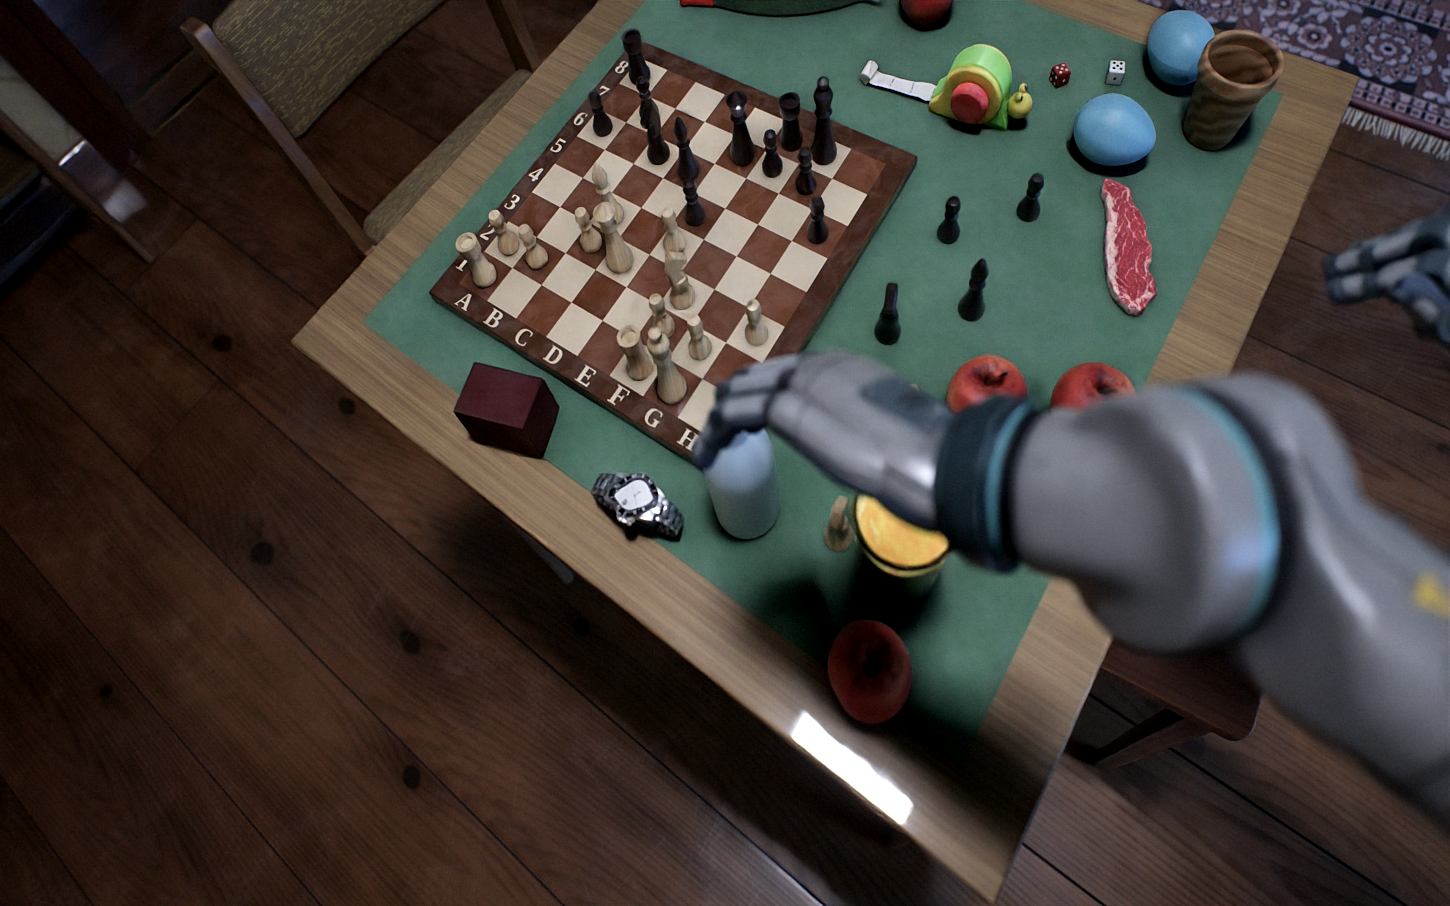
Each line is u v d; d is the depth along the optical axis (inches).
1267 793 47.64
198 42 40.69
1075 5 35.16
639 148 34.07
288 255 75.67
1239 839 46.86
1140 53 33.51
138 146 84.28
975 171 32.01
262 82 43.66
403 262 33.79
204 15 93.10
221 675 58.99
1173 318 28.21
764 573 26.21
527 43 54.95
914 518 12.60
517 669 56.42
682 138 31.32
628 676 55.25
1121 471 10.00
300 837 53.51
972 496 11.52
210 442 67.82
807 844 49.57
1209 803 47.80
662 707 54.10
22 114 75.04
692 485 27.84
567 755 53.57
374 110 82.64
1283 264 62.19
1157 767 48.93
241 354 71.38
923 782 23.07
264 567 62.25
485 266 31.36
